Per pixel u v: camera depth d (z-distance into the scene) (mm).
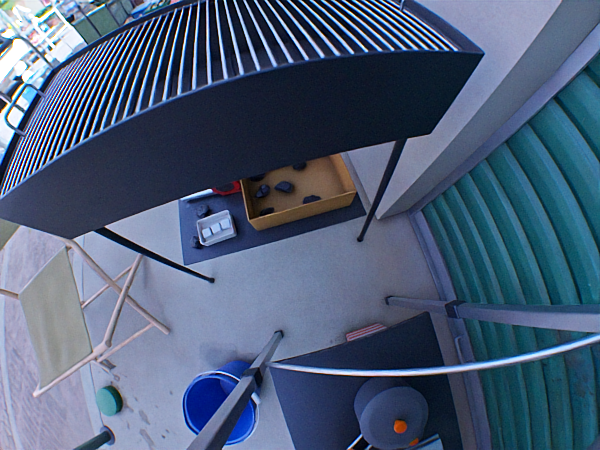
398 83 170
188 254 607
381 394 337
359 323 743
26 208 153
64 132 150
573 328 124
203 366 714
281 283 813
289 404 411
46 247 940
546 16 110
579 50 136
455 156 444
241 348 736
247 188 634
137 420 623
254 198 649
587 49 124
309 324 755
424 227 799
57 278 496
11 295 445
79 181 161
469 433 528
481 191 476
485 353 535
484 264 514
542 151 282
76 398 639
